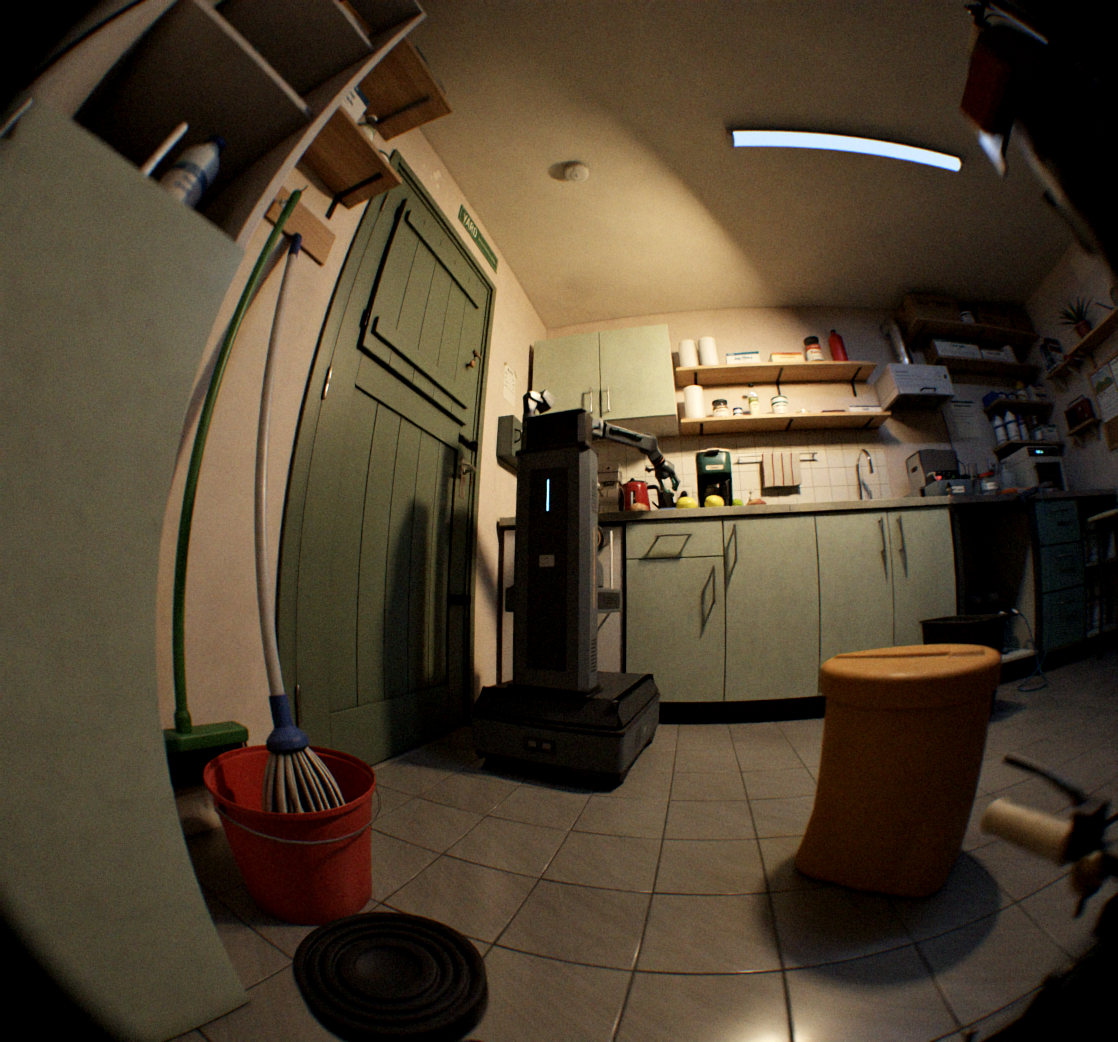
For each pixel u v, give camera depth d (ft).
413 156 4.077
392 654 4.013
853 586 4.853
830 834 1.606
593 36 2.801
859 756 1.613
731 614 5.296
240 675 2.265
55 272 0.410
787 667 4.931
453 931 0.579
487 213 5.889
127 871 0.448
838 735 1.805
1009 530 4.731
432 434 4.919
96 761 0.519
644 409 7.200
